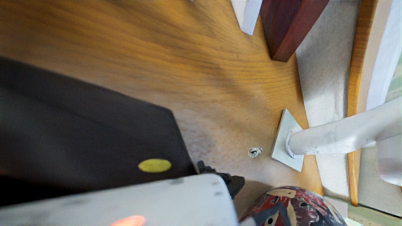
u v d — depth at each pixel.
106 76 0.124
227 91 0.194
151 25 0.144
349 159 0.441
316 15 0.245
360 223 0.530
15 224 0.053
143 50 0.138
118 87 0.126
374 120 0.177
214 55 0.182
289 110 0.352
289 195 0.156
